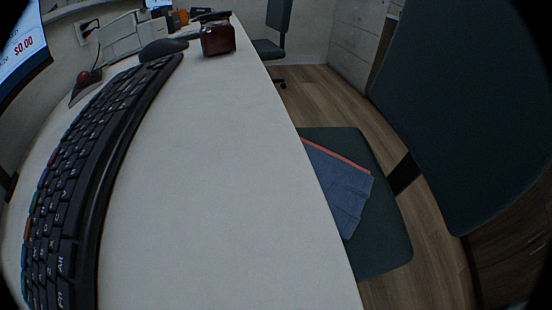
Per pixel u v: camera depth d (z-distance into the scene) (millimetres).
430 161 238
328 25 1645
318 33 1729
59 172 70
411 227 756
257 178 94
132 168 97
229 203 85
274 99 143
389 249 298
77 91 196
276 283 62
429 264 604
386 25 905
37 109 153
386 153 1097
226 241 73
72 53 249
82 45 284
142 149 108
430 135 235
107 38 262
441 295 466
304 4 1405
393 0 980
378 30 1019
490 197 109
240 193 89
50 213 52
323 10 1477
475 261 443
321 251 71
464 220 153
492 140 107
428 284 534
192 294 57
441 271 557
